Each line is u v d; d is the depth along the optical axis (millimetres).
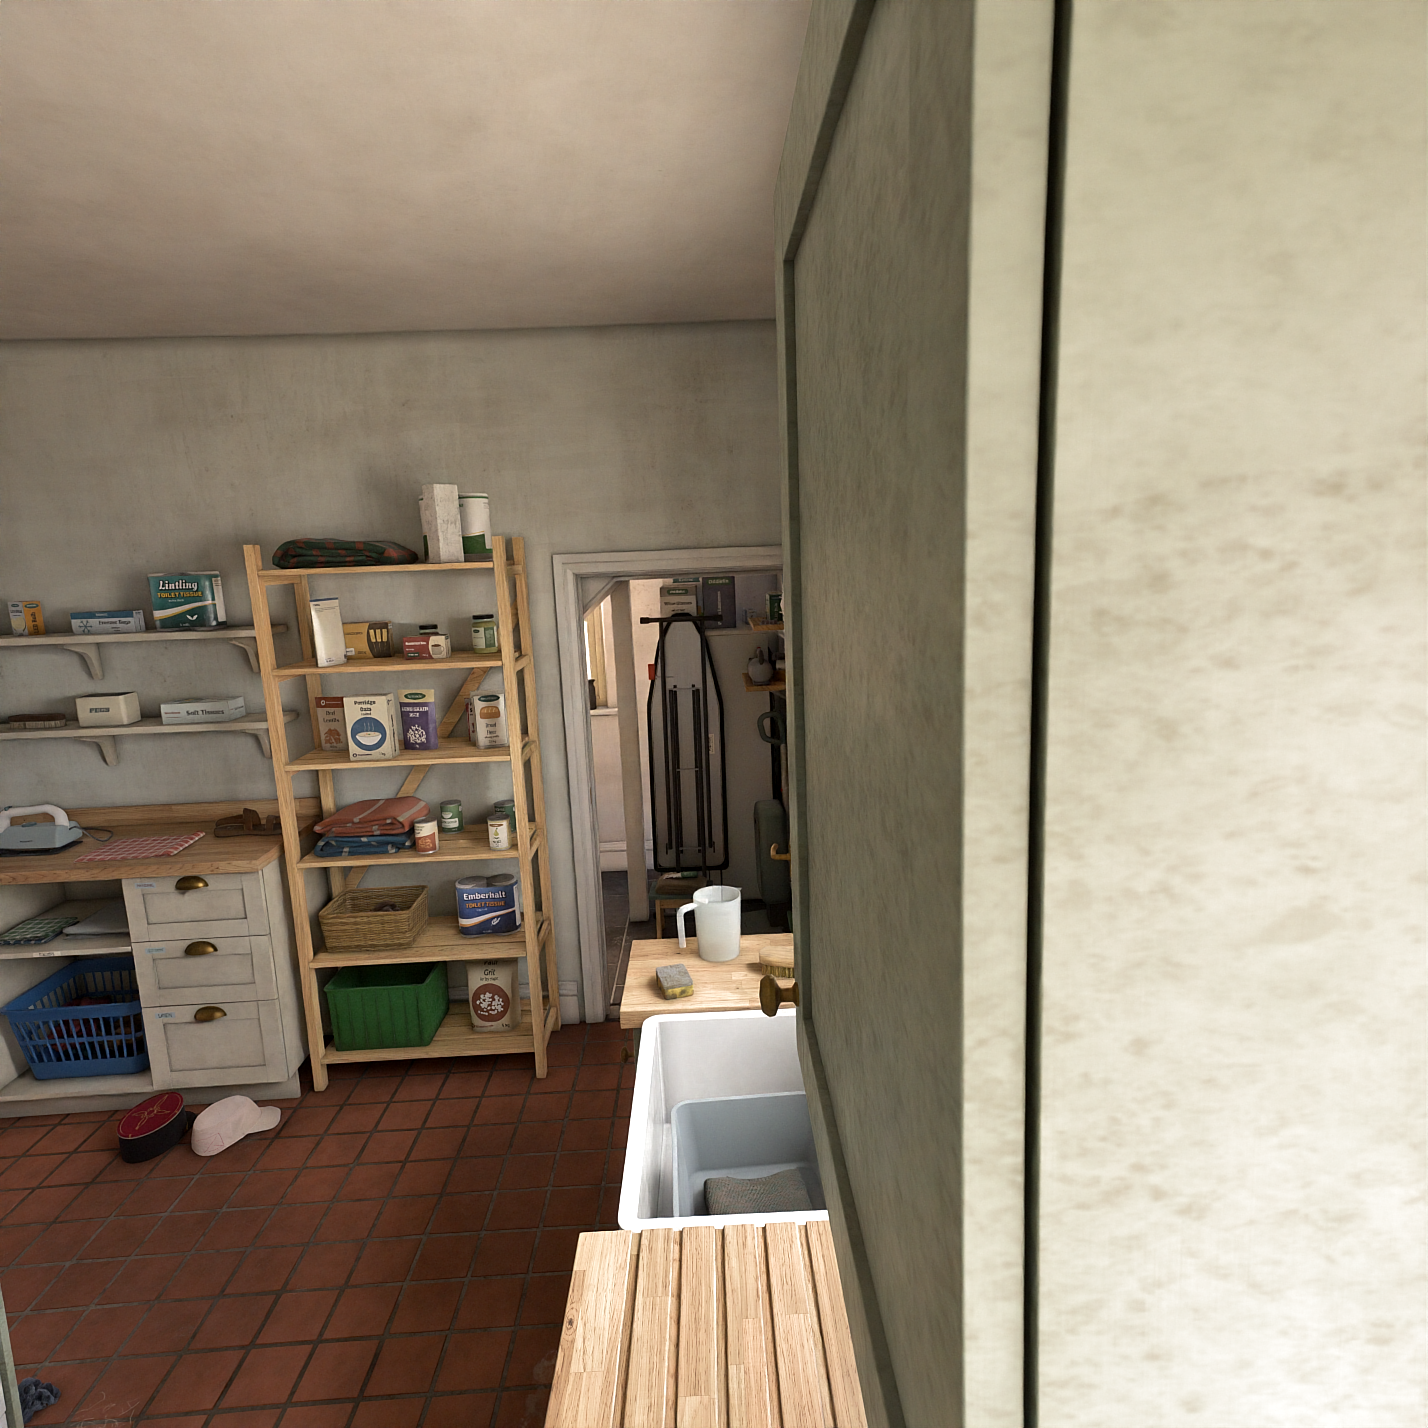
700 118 1662
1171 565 219
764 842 4104
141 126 1640
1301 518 217
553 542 3274
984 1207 253
